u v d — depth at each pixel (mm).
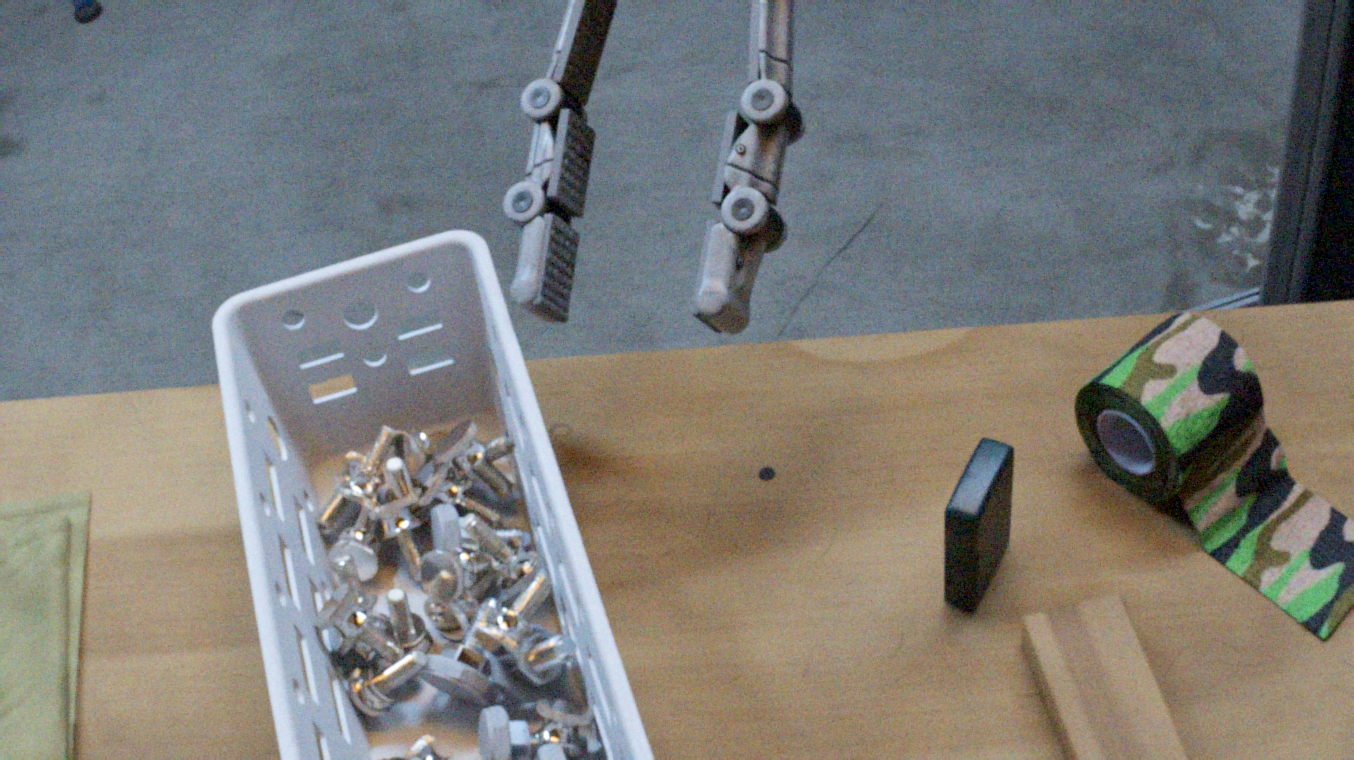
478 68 2327
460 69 2330
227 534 680
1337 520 623
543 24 2376
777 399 695
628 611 636
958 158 2104
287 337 657
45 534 681
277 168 2238
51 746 607
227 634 647
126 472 707
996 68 2210
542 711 574
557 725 574
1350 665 583
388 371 680
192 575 668
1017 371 690
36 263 2176
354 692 602
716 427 689
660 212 2097
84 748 618
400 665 597
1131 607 611
